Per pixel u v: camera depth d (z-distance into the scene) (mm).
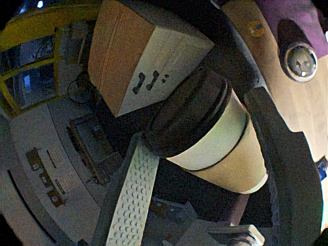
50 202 2129
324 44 108
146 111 2025
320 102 170
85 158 3028
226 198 1635
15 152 1780
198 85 57
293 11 127
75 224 2324
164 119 76
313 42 132
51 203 2137
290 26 156
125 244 51
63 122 2964
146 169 85
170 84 1221
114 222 53
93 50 919
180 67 1043
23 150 2024
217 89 59
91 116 3544
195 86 57
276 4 149
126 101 948
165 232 2102
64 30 1181
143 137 92
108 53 791
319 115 180
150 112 1972
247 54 910
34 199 1667
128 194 67
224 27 924
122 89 828
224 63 1069
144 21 518
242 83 1037
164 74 976
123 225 56
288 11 138
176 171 2122
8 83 1913
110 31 697
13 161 1486
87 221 2570
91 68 1046
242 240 334
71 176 2737
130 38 615
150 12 663
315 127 194
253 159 72
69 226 2191
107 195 67
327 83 142
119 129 2900
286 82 219
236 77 1051
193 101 55
